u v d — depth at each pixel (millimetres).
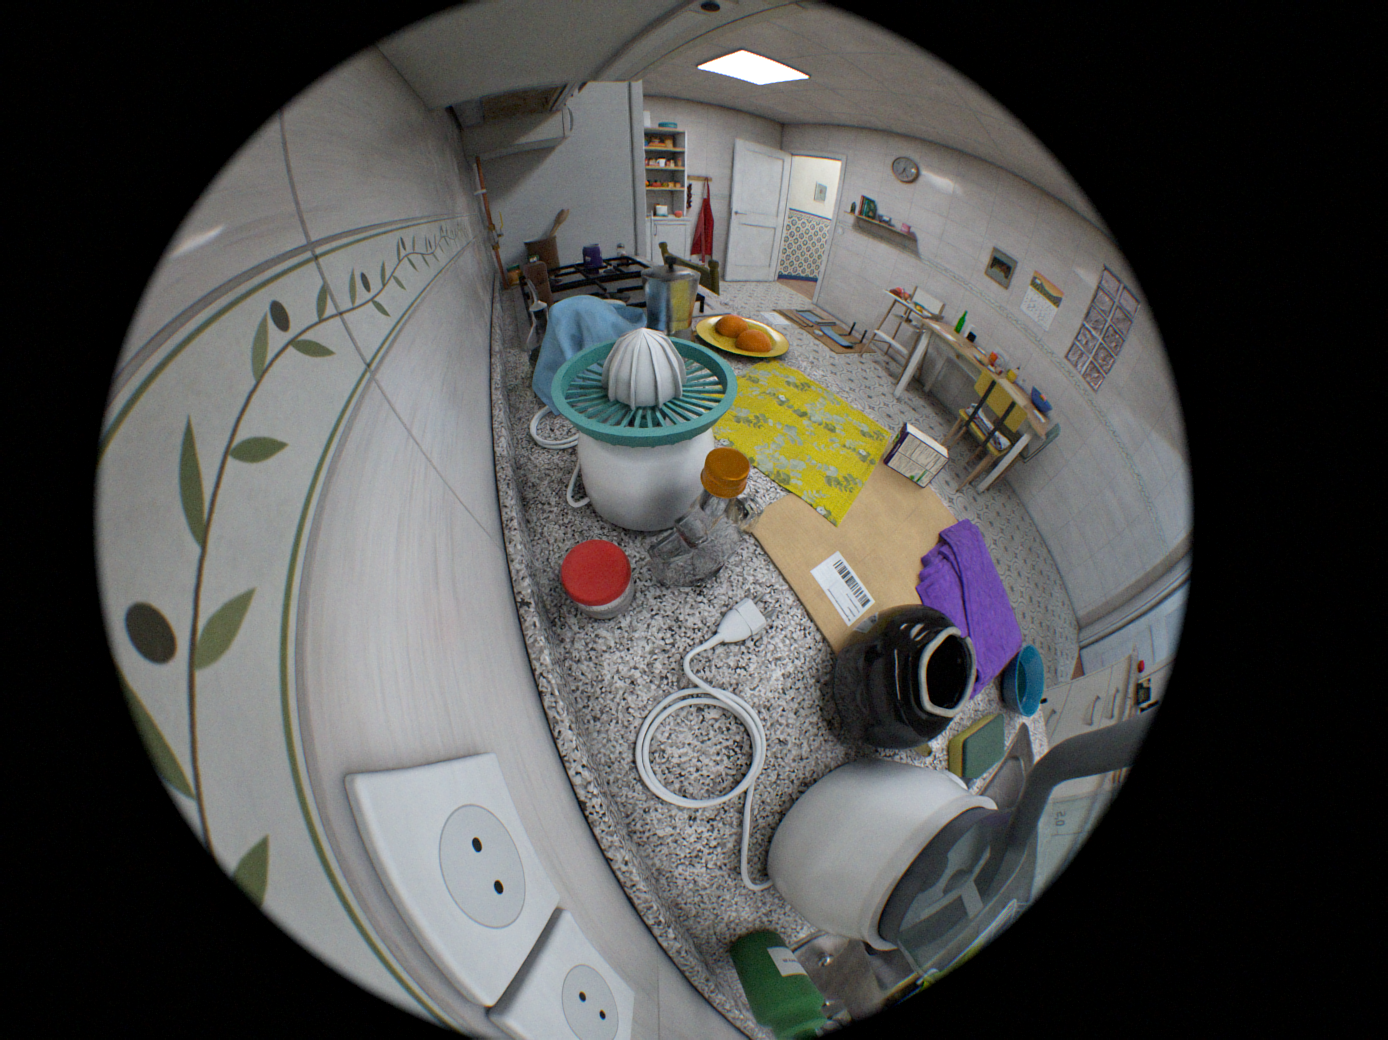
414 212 146
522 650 229
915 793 102
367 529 92
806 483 371
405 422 143
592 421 219
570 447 418
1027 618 927
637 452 267
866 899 51
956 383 1770
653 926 98
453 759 85
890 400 1951
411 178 121
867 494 362
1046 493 1109
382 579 94
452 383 247
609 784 212
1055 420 865
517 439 432
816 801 163
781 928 97
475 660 147
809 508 352
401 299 143
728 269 3144
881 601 285
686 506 316
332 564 68
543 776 149
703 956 82
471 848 52
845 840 104
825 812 142
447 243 266
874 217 1567
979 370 1140
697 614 296
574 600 255
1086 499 679
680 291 394
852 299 2474
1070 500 855
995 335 1155
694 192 2313
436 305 220
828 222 2790
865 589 294
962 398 1767
